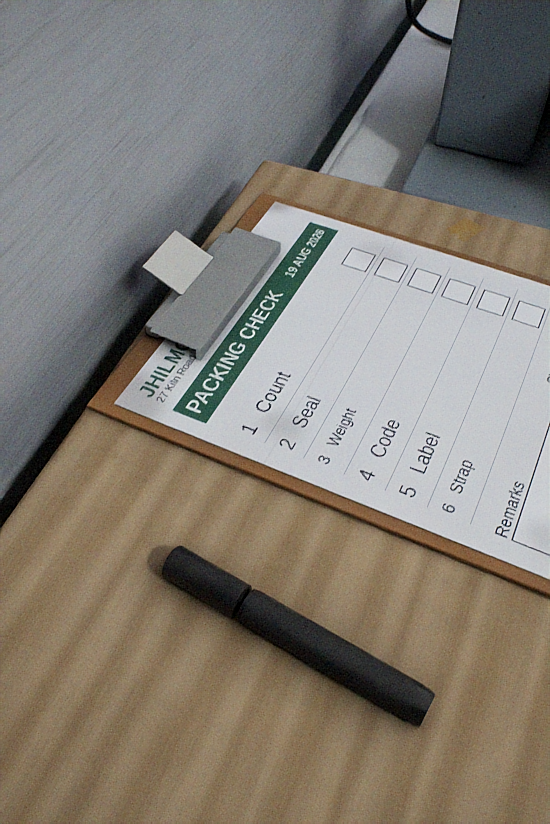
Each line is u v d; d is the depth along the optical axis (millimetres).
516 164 730
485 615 370
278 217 552
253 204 562
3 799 315
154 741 331
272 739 333
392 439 430
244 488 413
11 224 380
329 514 404
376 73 1012
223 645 359
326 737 334
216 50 539
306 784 321
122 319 528
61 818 311
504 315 493
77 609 368
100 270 479
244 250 513
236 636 361
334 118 884
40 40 358
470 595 377
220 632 363
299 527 399
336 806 316
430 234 550
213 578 361
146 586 376
